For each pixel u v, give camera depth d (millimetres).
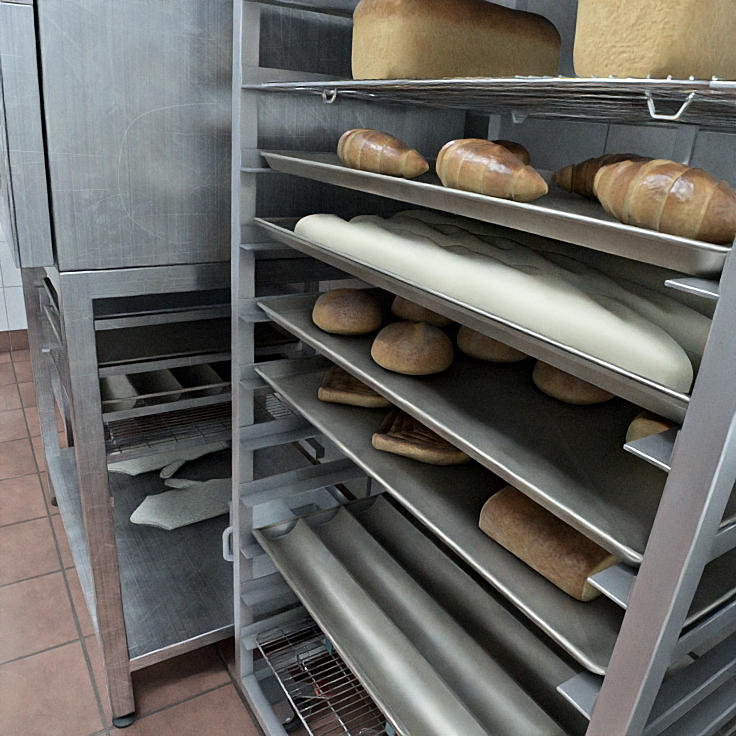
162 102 791
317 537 957
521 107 776
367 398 801
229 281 929
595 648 449
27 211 753
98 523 950
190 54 788
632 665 359
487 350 712
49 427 1647
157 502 1507
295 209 945
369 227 627
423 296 538
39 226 766
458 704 694
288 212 940
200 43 789
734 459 306
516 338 452
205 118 827
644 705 368
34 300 1518
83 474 910
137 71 762
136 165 801
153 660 1104
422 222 675
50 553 1548
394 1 605
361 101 940
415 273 545
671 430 369
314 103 901
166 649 1111
